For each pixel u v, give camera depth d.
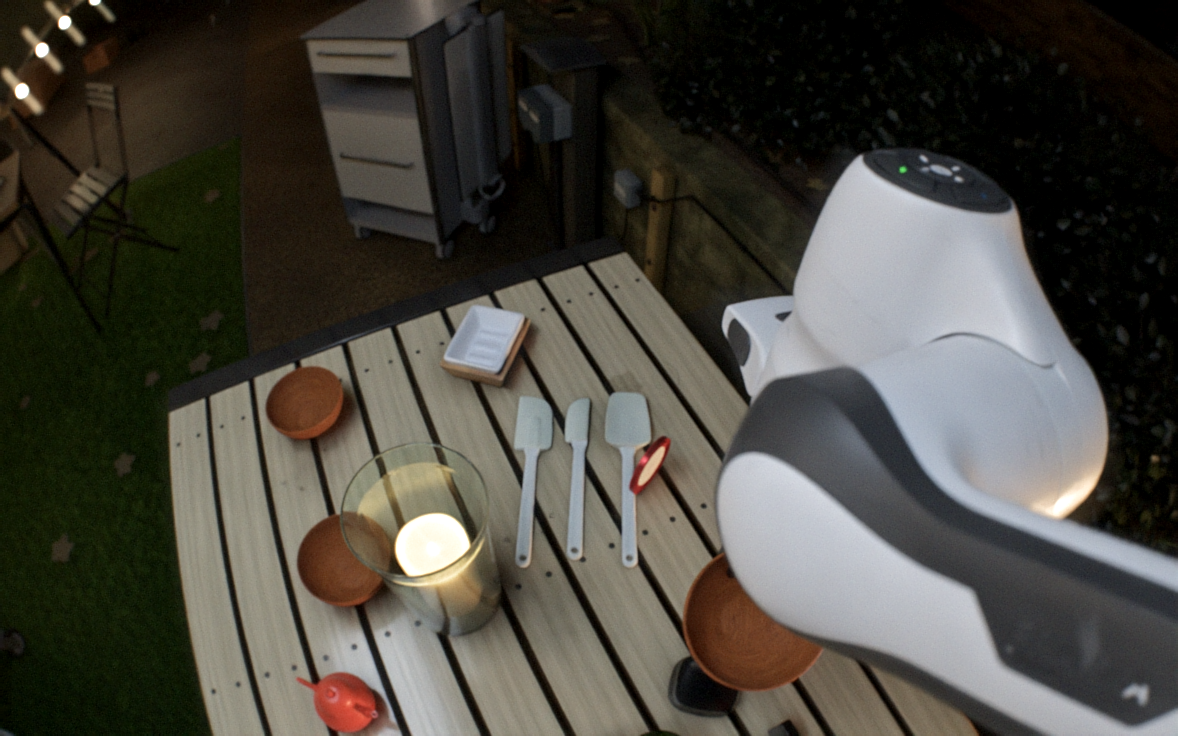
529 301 1.041
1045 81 4.200
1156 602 0.093
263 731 0.599
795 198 1.434
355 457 0.847
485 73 1.799
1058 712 0.112
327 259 2.253
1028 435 0.188
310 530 0.716
